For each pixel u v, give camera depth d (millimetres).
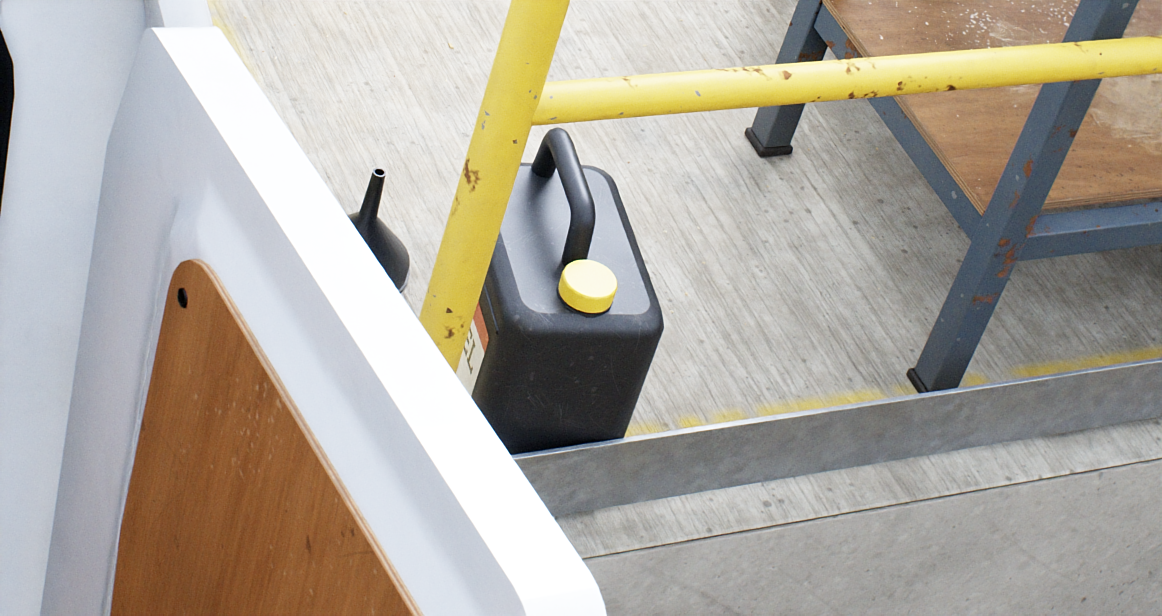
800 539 2714
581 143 3121
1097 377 2842
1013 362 2992
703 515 2665
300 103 3047
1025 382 2788
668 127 3192
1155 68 2493
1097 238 2835
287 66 3098
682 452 2608
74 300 1839
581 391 2503
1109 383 2860
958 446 2815
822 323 2962
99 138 1767
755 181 3147
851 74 2324
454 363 2337
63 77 1725
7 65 1679
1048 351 3024
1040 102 2679
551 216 2567
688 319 2908
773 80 2285
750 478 2688
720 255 3015
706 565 2672
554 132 2571
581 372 2486
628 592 2644
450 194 2981
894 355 2948
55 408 1889
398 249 2822
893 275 3066
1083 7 2607
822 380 2882
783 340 2920
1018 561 2934
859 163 3232
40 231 1790
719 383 2835
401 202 2947
